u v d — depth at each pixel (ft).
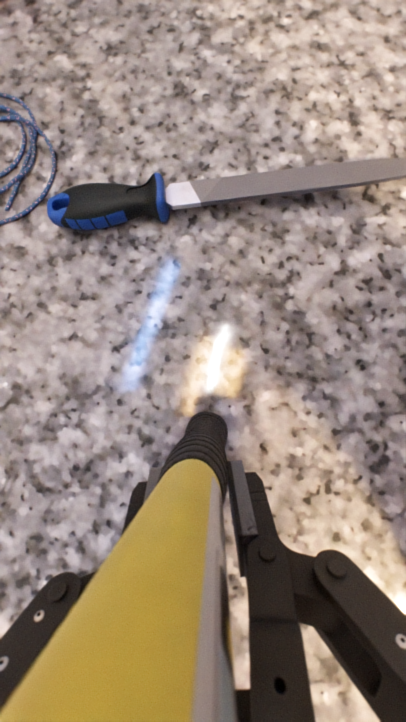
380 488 0.729
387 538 0.713
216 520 0.165
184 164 0.872
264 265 0.819
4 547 0.743
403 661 0.212
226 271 0.821
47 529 0.745
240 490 0.369
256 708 0.187
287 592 0.259
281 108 0.885
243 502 0.352
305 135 0.870
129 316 0.814
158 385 0.784
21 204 0.874
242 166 0.864
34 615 0.259
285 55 0.911
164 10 0.951
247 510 0.342
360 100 0.879
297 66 0.903
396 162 0.777
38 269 0.843
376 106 0.874
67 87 0.924
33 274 0.842
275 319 0.797
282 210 0.840
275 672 0.201
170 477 0.214
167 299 0.816
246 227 0.837
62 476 0.761
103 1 0.965
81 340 0.809
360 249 0.815
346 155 0.856
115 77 0.923
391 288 0.797
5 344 0.816
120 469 0.758
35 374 0.801
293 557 0.302
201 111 0.894
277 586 0.264
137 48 0.935
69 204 0.774
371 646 0.224
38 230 0.860
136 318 0.812
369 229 0.822
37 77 0.934
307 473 0.740
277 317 0.798
